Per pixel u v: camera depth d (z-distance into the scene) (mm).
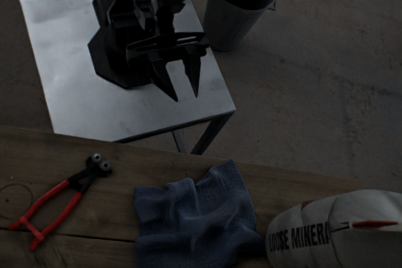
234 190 784
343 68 2201
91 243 684
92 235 689
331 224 513
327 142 1975
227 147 1822
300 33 2225
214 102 984
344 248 492
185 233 691
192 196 743
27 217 663
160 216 720
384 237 473
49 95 882
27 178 700
